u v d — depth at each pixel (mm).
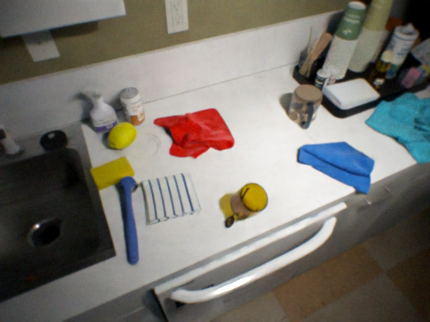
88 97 989
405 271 1632
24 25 666
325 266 1645
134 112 970
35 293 675
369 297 1543
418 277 1612
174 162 926
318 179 892
